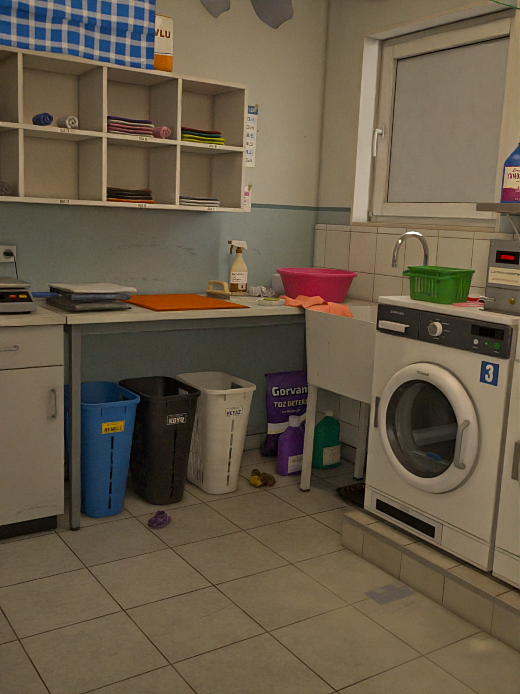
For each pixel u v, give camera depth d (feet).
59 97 10.256
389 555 8.673
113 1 4.978
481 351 7.680
